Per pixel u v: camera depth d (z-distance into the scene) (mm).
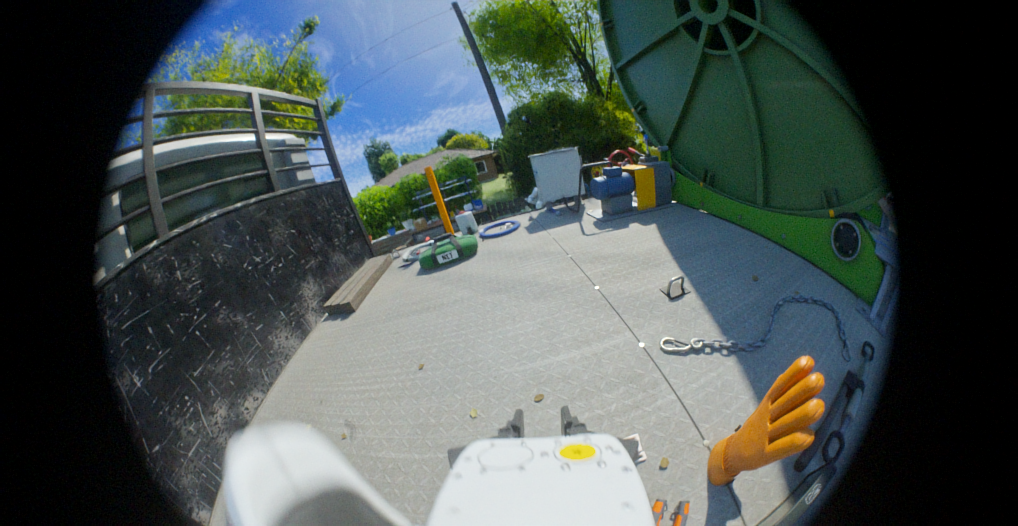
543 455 97
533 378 523
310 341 952
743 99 478
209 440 230
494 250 1342
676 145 1157
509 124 5334
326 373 702
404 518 257
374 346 799
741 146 644
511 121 5357
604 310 658
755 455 103
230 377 464
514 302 831
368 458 387
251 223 736
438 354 685
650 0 524
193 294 374
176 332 258
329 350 840
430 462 374
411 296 1100
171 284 265
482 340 696
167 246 248
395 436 443
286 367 781
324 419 502
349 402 560
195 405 243
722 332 416
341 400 570
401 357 710
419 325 856
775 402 114
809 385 67
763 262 528
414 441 426
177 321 273
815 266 338
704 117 803
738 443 151
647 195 1253
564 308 724
